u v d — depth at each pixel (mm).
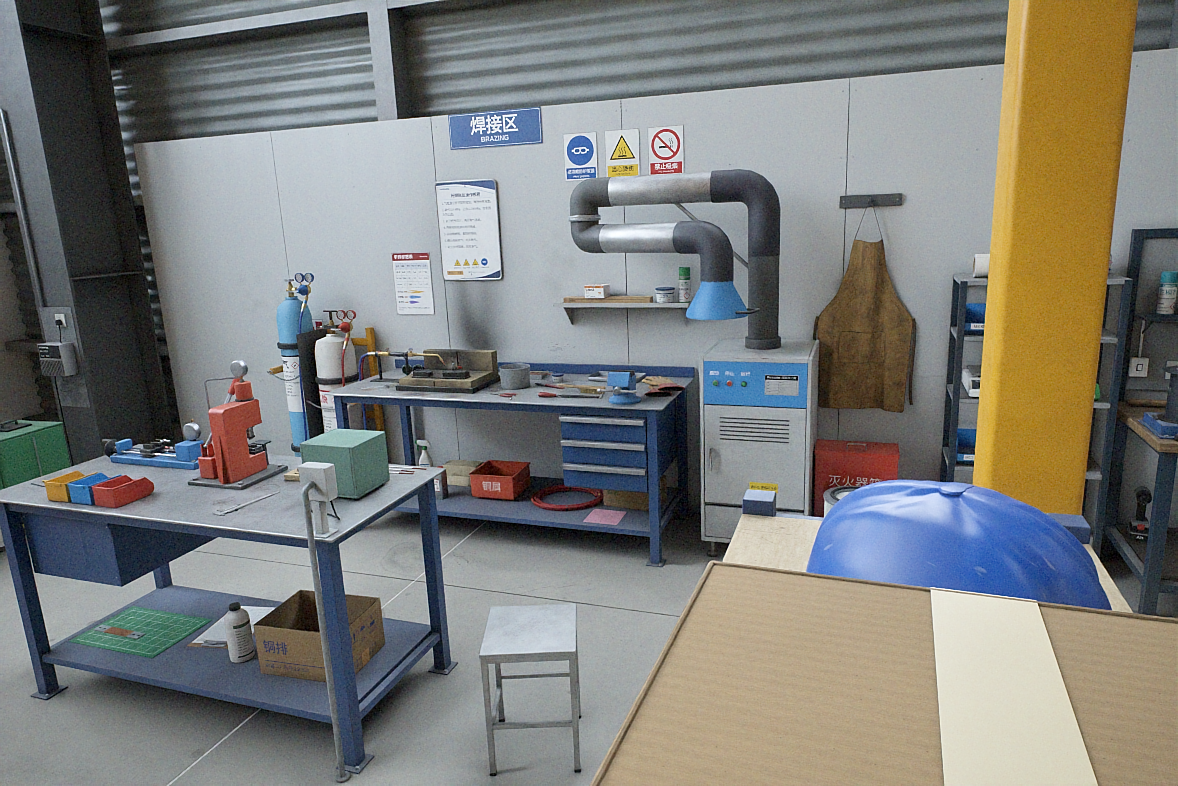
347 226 5027
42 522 2935
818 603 389
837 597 394
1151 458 3816
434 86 4847
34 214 5138
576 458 4034
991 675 323
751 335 3989
